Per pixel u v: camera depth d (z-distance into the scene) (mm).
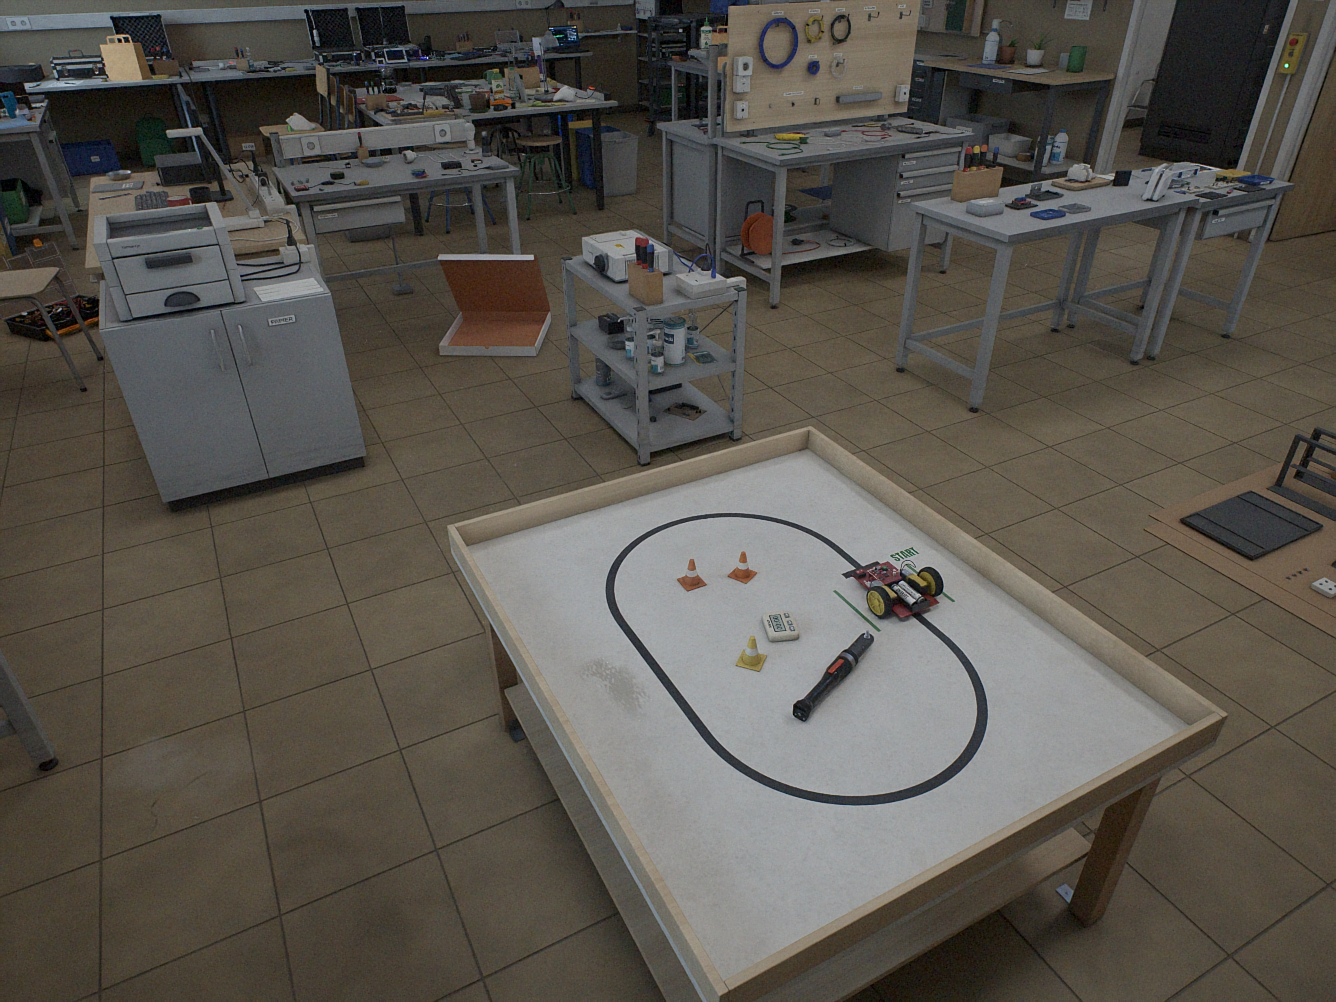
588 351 4371
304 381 3125
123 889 1918
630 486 2191
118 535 3055
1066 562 2879
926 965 1761
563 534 2084
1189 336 4464
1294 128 5395
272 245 3407
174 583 2825
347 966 1770
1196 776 2149
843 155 4552
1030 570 2844
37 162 6094
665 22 8348
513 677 2204
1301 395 3891
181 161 4236
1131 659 1642
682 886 1312
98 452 3550
